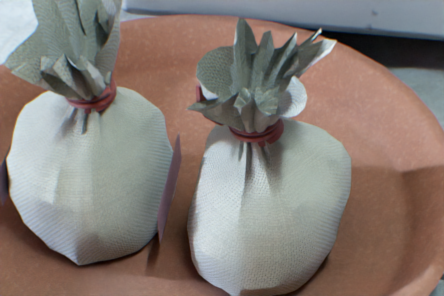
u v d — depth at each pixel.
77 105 0.405
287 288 0.412
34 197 0.410
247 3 0.487
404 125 0.451
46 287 0.422
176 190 0.452
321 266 0.426
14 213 0.444
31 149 0.412
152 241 0.435
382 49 0.513
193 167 0.459
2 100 0.467
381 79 0.462
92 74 0.388
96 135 0.407
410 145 0.447
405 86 0.458
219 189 0.400
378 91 0.462
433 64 0.506
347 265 0.424
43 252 0.433
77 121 0.407
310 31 0.521
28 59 0.396
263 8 0.488
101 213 0.410
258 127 0.385
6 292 0.418
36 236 0.438
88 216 0.409
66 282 0.423
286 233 0.396
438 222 0.416
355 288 0.415
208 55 0.383
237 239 0.397
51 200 0.408
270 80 0.401
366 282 0.416
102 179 0.408
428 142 0.441
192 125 0.475
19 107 0.470
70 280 0.424
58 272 0.426
